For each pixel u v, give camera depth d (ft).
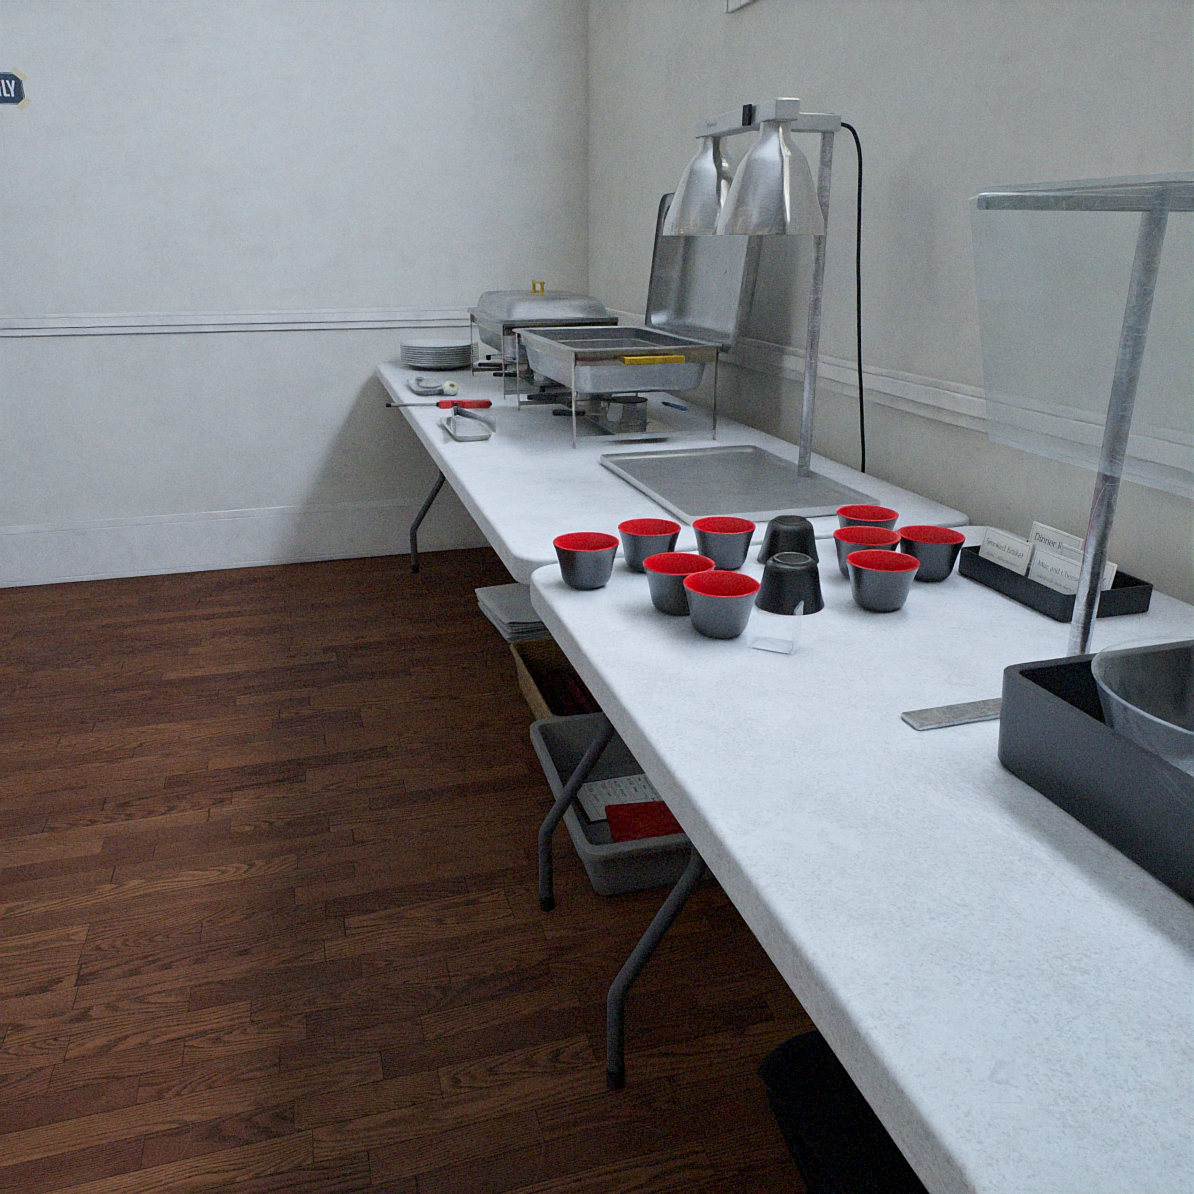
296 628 10.253
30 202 10.356
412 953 5.591
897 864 2.325
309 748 7.839
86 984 5.355
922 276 5.816
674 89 9.111
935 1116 1.659
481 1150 4.382
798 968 2.074
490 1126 4.501
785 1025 5.081
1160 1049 1.794
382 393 12.018
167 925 5.816
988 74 5.120
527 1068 4.816
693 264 8.124
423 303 11.821
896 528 5.063
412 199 11.418
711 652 3.517
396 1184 4.224
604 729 5.674
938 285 5.681
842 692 3.208
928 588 4.165
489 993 5.295
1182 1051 1.790
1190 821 2.141
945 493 5.804
